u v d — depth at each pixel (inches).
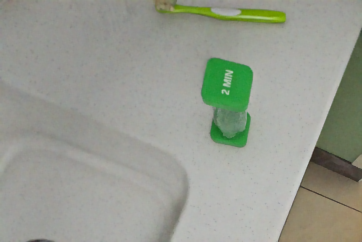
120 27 15.92
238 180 16.29
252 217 16.26
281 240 42.59
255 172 16.46
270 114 16.82
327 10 17.81
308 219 43.41
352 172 42.49
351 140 35.35
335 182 44.44
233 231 16.05
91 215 19.42
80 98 15.36
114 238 19.53
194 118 16.17
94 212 19.45
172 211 20.05
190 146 16.03
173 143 15.90
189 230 15.71
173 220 20.00
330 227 43.83
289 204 16.67
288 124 16.94
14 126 18.17
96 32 15.71
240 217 16.16
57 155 19.30
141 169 19.02
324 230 43.66
